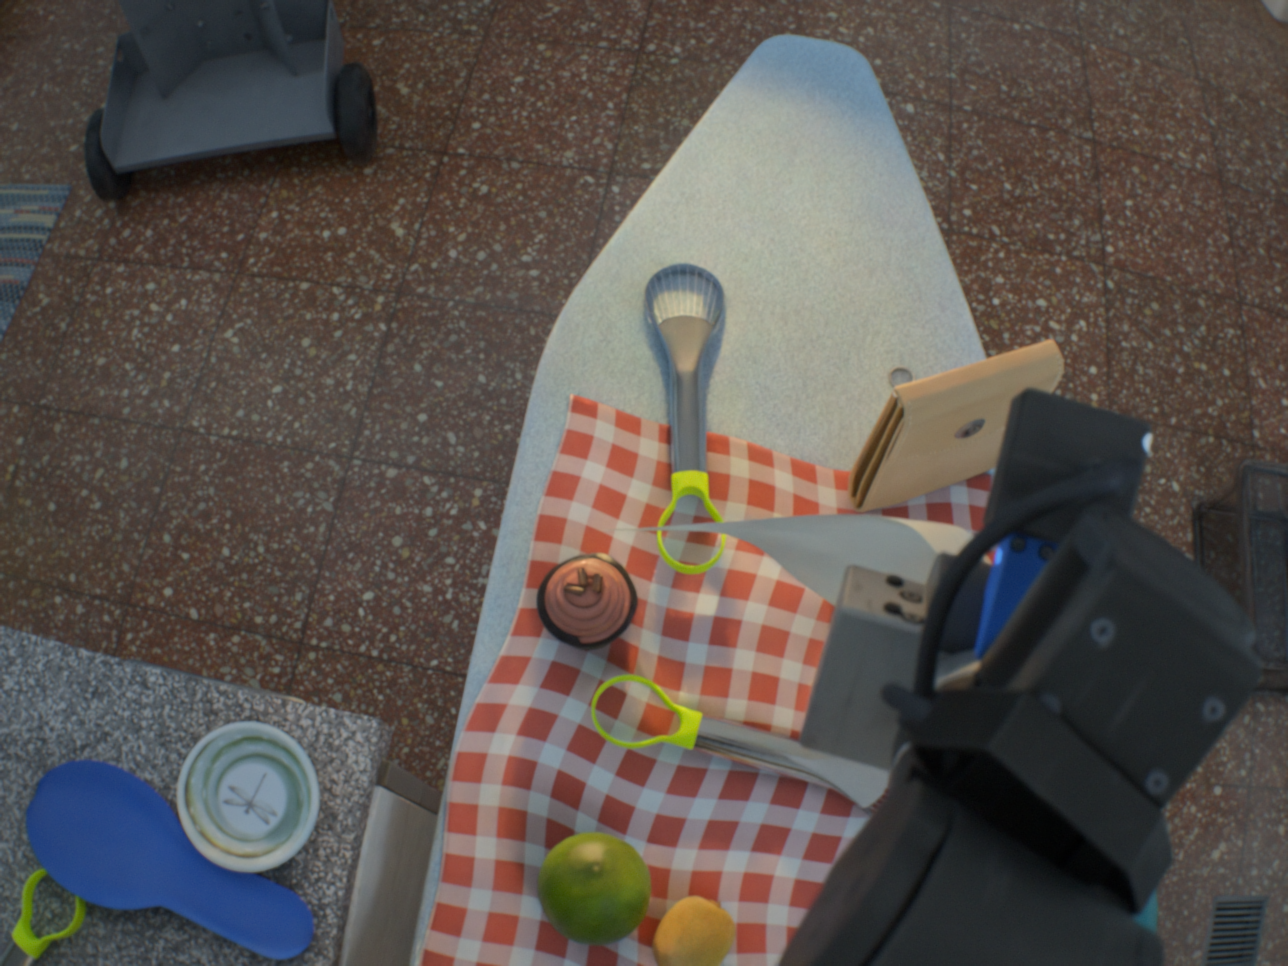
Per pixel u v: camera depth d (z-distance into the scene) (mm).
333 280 1856
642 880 653
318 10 1825
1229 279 1876
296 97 1849
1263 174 1978
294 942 644
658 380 834
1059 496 263
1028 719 233
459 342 1812
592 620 715
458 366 1796
